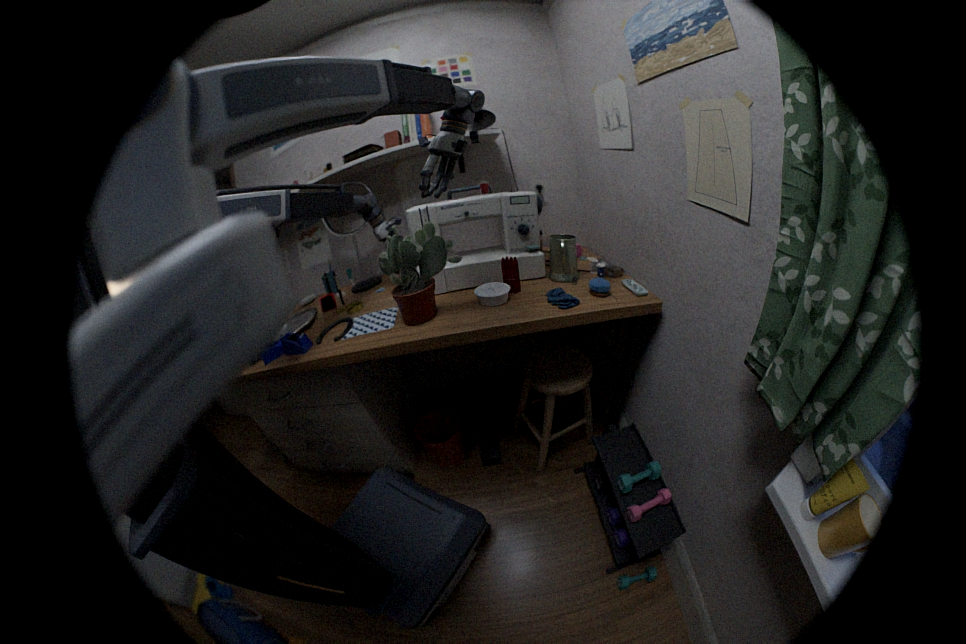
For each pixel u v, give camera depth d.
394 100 0.193
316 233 0.936
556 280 0.779
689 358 0.567
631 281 0.716
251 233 0.085
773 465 0.222
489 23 0.413
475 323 0.629
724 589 0.197
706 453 0.472
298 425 0.783
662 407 0.720
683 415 0.600
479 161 0.902
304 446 0.864
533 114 0.777
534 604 0.514
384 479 0.783
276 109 0.082
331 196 0.530
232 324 0.080
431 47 0.485
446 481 1.035
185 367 0.050
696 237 0.440
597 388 1.271
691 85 0.189
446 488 1.004
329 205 0.534
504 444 1.184
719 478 0.396
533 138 0.853
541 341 1.462
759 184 0.189
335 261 1.042
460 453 1.067
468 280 0.784
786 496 0.130
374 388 0.875
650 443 0.794
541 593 0.553
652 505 0.526
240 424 1.278
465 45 0.501
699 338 0.515
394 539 0.583
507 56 0.561
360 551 0.485
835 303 0.078
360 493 0.724
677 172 0.408
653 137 0.420
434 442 1.159
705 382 0.499
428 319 0.663
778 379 0.203
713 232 0.375
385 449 0.893
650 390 0.796
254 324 0.096
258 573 0.119
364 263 1.081
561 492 0.930
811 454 0.124
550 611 0.477
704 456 0.479
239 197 0.243
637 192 0.617
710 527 0.370
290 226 0.872
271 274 0.111
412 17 0.329
